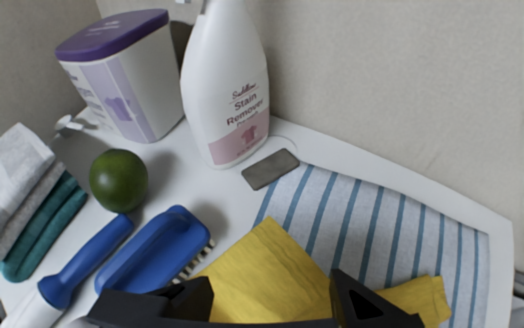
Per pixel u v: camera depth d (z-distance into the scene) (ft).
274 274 0.674
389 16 0.546
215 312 0.594
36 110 1.041
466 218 0.743
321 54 0.778
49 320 0.484
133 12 0.828
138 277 0.580
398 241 0.717
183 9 0.889
